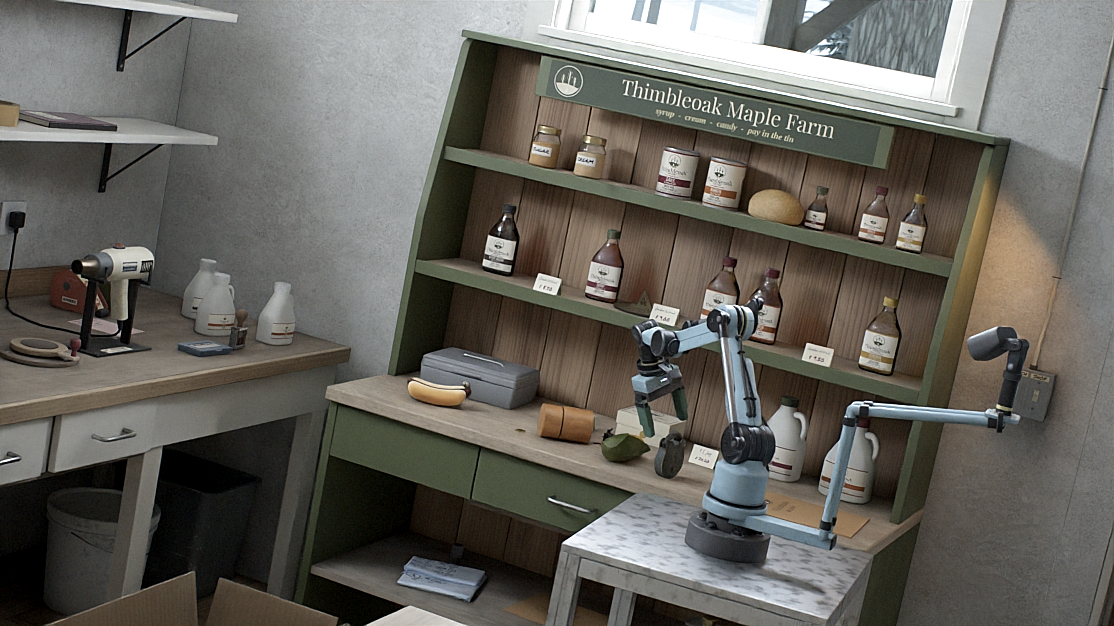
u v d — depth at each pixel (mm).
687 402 4253
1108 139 3821
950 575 4034
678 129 4212
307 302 4699
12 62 4217
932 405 3844
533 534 4451
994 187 3867
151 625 1961
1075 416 3893
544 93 4181
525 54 4364
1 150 4256
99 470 4837
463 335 4493
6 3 4152
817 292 4099
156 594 1970
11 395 3514
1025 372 3882
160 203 4859
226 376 4086
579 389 4369
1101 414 3869
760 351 3939
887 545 3763
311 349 4453
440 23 4474
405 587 4161
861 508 3915
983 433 3979
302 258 4695
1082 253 3861
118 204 4699
